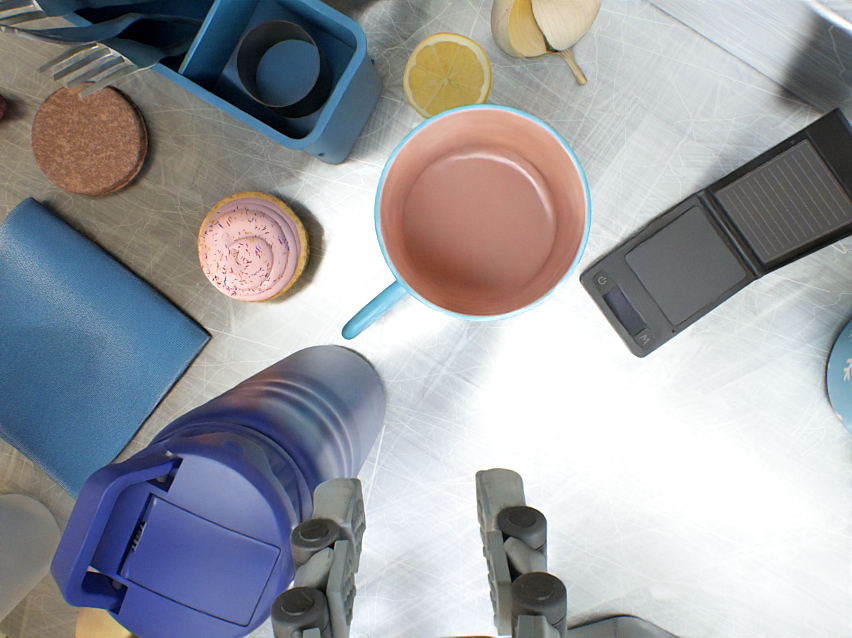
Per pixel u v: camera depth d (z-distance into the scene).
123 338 0.472
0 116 0.471
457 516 0.488
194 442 0.245
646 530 0.483
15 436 0.488
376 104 0.468
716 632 0.487
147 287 0.476
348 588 0.195
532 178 0.461
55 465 0.488
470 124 0.384
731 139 0.460
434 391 0.482
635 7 0.456
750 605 0.485
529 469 0.483
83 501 0.228
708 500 0.480
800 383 0.471
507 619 0.192
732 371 0.472
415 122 0.468
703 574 0.484
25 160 0.480
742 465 0.477
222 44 0.399
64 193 0.481
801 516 0.478
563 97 0.463
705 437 0.477
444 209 0.465
